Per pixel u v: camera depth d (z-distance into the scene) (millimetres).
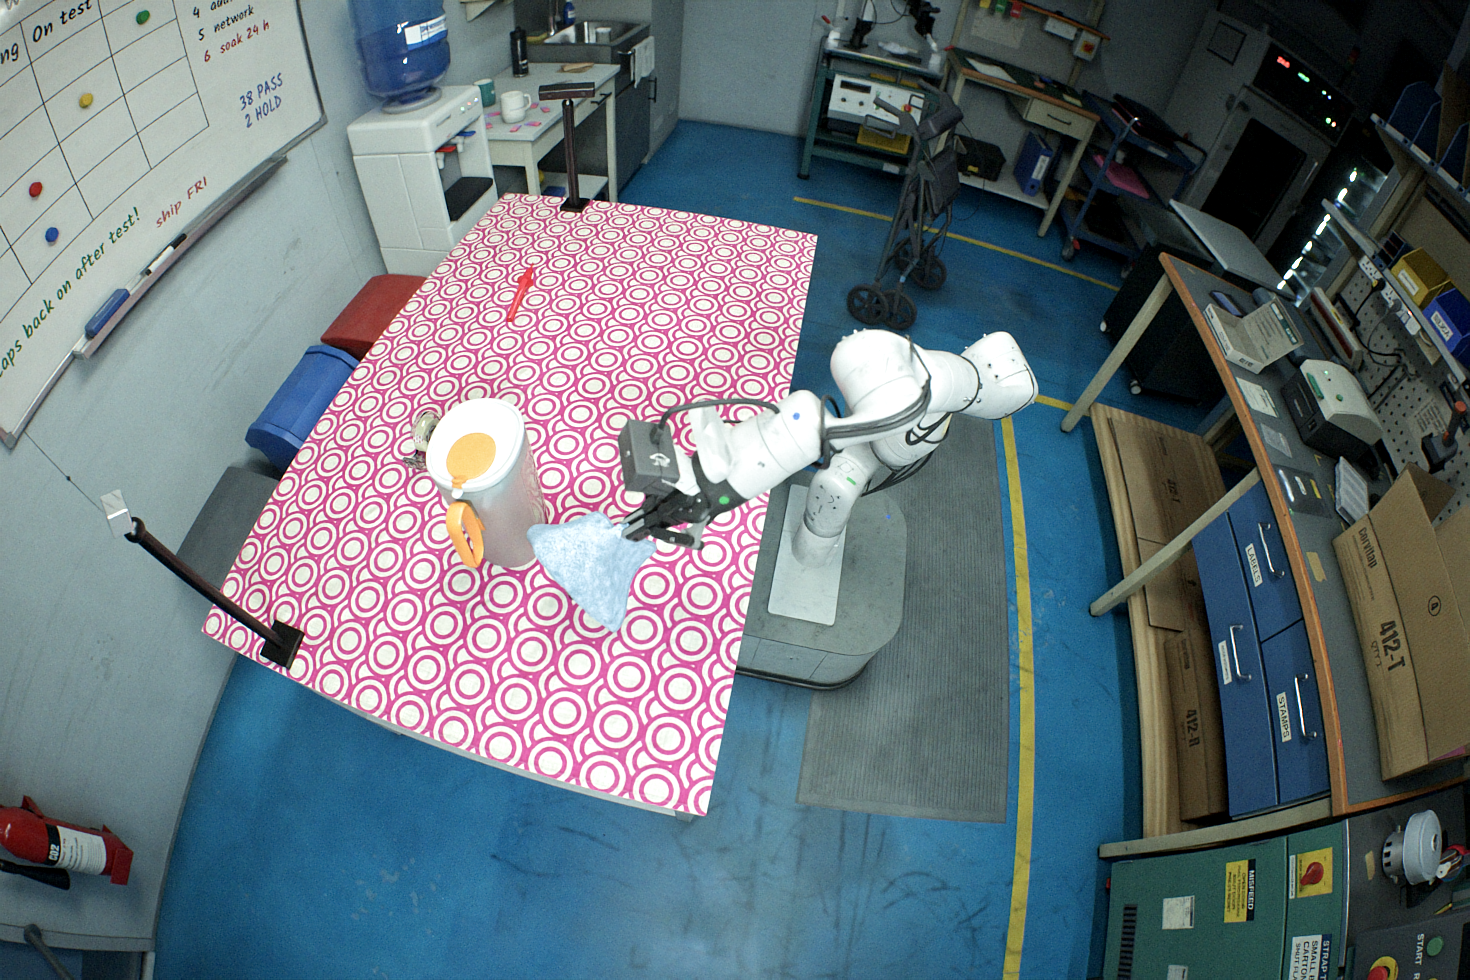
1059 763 1404
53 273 531
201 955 775
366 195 1416
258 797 1089
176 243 822
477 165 1609
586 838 1210
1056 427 2134
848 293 2272
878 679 1511
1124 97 2412
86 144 498
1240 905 687
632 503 867
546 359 1016
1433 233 826
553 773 640
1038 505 1904
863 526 1423
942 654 1566
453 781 1235
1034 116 2449
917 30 2406
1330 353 1252
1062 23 2178
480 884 1105
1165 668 1408
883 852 1254
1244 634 972
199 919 835
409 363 983
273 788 1115
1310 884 551
